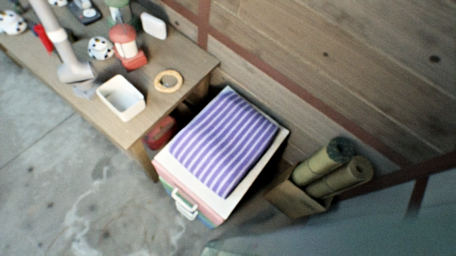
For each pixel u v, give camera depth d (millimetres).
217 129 1034
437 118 720
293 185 1265
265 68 1017
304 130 1165
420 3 556
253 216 1646
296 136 1233
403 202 913
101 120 944
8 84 1781
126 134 935
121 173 1633
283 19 805
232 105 1093
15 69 1841
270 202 1691
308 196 1249
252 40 955
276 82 1042
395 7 591
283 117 1186
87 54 1064
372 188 1142
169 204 1596
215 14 979
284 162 1510
